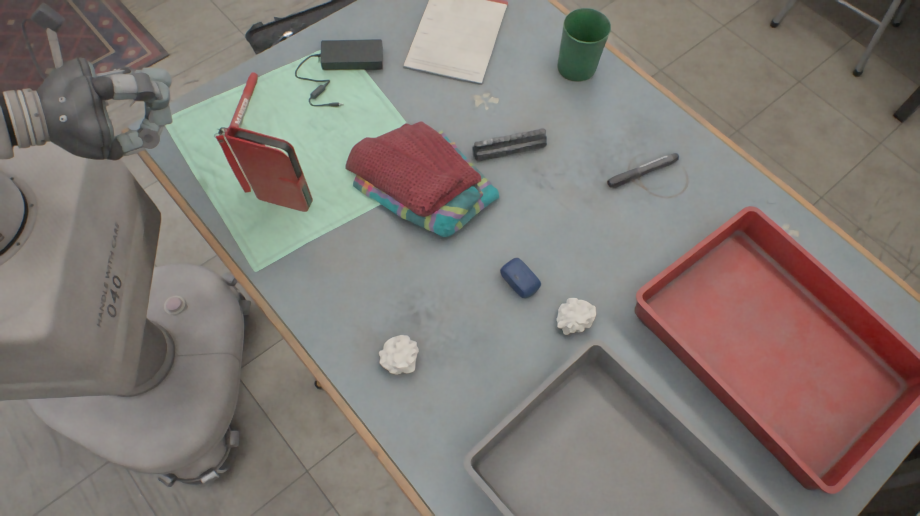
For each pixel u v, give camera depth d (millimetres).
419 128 1099
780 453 880
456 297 999
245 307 1644
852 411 935
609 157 1123
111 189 1039
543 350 965
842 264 1042
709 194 1094
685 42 2271
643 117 1163
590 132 1146
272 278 1005
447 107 1162
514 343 969
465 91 1179
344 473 1608
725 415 930
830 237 1064
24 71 2135
